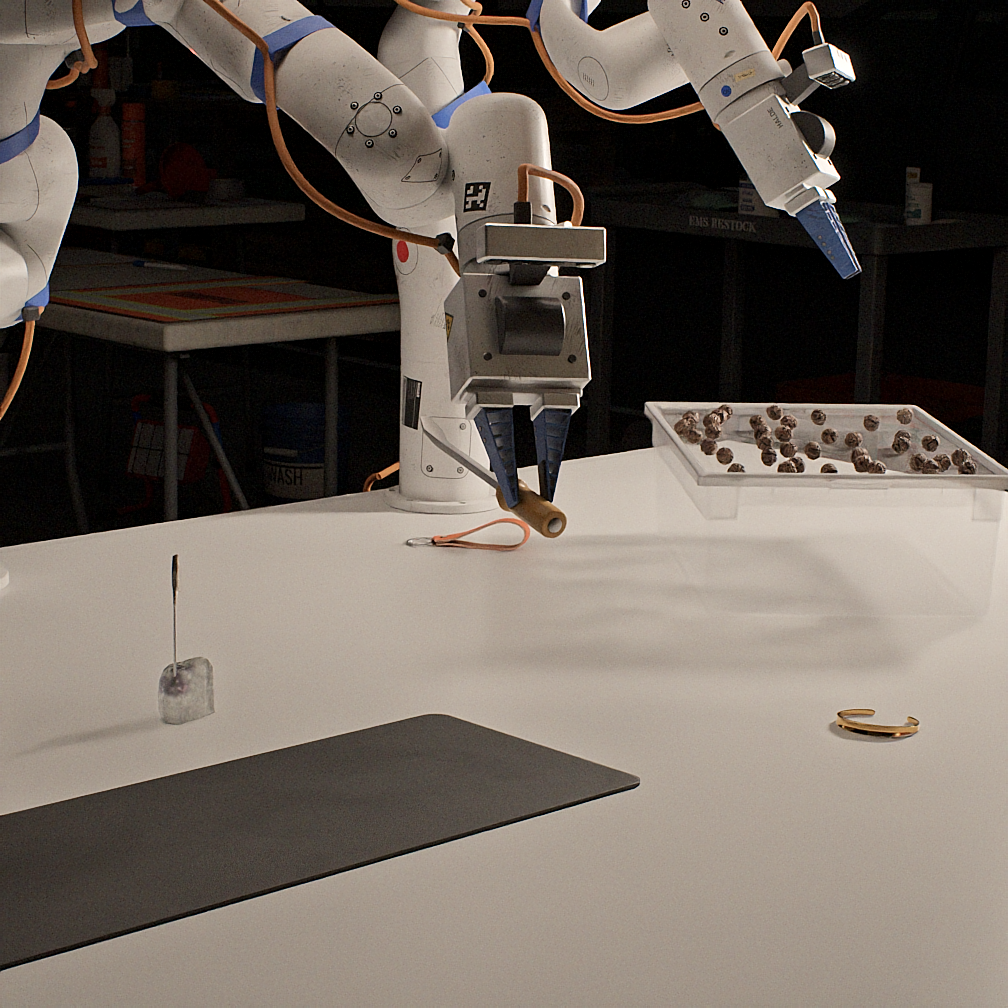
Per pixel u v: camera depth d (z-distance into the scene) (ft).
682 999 4.365
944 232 16.765
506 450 5.900
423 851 5.093
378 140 5.936
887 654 6.736
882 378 26.094
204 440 20.114
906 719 6.122
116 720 5.960
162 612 7.010
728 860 5.082
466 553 7.847
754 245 44.817
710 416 7.924
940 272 40.920
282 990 4.364
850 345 31.776
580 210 6.050
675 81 7.555
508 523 8.313
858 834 5.260
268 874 4.911
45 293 7.337
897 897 4.892
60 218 7.224
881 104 40.498
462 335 5.931
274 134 5.990
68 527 19.914
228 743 5.797
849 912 4.805
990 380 17.575
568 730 5.964
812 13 7.228
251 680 6.335
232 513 8.419
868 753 5.835
